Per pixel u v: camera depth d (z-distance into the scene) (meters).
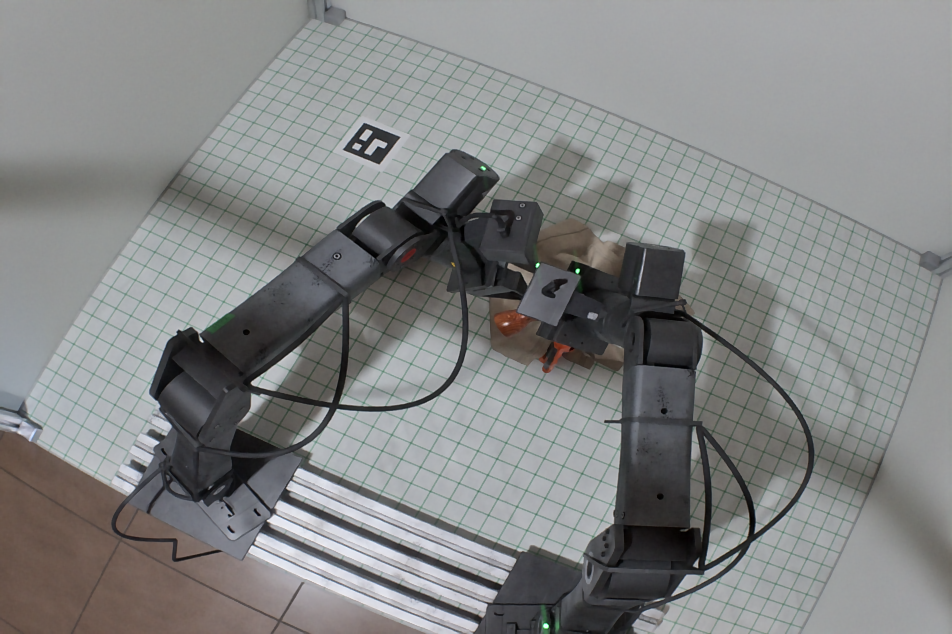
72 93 0.850
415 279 1.221
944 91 0.906
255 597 1.768
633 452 0.700
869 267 1.295
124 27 0.866
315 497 1.073
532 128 1.316
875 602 0.958
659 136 1.333
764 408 1.204
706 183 1.313
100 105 0.924
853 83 0.989
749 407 1.203
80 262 1.094
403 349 1.187
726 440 1.184
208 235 1.215
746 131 1.220
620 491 0.703
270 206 1.238
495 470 1.144
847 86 1.001
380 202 0.763
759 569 1.127
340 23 1.351
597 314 0.854
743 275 1.268
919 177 1.113
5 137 0.771
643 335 0.733
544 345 1.144
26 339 1.042
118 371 1.139
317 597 1.782
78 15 0.762
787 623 1.103
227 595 1.764
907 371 1.243
